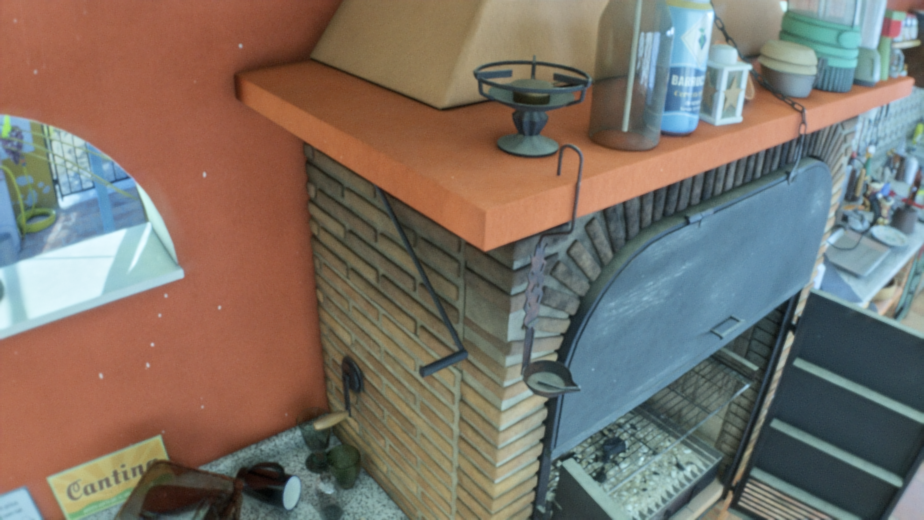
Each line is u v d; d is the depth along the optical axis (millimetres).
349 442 1693
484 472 1190
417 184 815
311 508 1534
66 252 1346
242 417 1580
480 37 1037
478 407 1127
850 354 1755
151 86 1135
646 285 1165
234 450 1604
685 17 871
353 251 1350
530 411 1140
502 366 1044
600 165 846
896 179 3578
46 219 4702
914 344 1603
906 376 1645
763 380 1976
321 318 1596
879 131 3806
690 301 1309
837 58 1267
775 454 2043
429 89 1046
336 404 1683
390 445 1489
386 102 1058
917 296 4169
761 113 1107
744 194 1285
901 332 1620
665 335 1298
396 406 1400
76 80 1037
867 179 3345
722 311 1441
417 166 824
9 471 1211
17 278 1243
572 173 819
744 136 1026
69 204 5084
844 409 1818
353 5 1276
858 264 2653
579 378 1149
